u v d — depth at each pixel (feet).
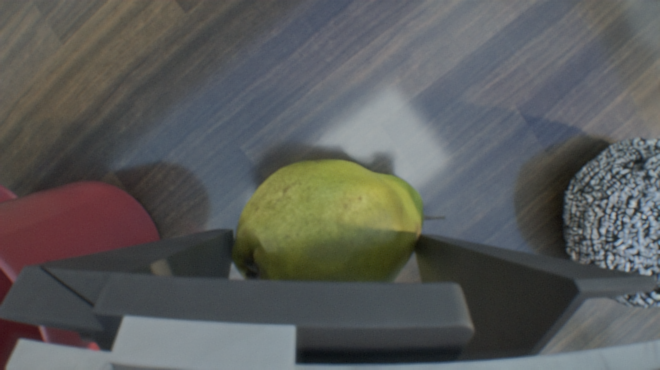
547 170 0.642
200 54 0.621
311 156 0.642
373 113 0.632
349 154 0.641
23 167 0.648
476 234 0.658
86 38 0.617
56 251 0.413
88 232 0.486
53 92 0.630
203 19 0.613
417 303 0.169
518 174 0.643
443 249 0.415
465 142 0.637
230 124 0.636
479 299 0.319
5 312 0.165
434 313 0.165
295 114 0.633
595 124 0.630
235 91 0.629
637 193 0.478
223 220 0.658
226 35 0.617
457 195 0.649
